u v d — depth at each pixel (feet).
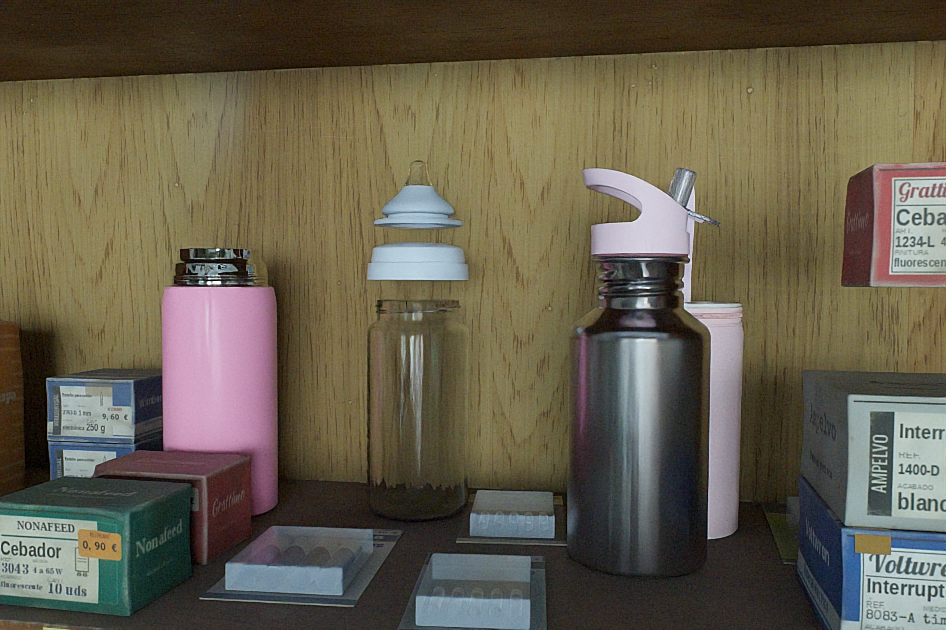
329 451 1.913
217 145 1.931
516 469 1.835
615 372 1.278
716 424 1.472
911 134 1.662
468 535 1.490
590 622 1.120
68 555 1.149
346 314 1.891
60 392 1.693
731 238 1.733
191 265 1.567
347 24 1.561
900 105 1.664
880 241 0.983
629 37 1.635
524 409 1.827
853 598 1.005
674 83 1.741
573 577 1.291
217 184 1.935
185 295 1.553
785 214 1.712
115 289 1.993
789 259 1.714
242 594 1.204
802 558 1.249
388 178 1.860
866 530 1.000
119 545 1.129
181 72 1.925
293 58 1.800
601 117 1.771
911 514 0.995
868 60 1.671
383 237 1.868
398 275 1.551
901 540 0.991
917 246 0.976
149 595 1.174
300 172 1.897
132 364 1.994
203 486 1.331
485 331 1.835
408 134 1.848
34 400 2.046
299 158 1.896
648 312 1.297
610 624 1.114
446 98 1.829
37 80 2.008
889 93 1.667
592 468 1.308
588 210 1.784
